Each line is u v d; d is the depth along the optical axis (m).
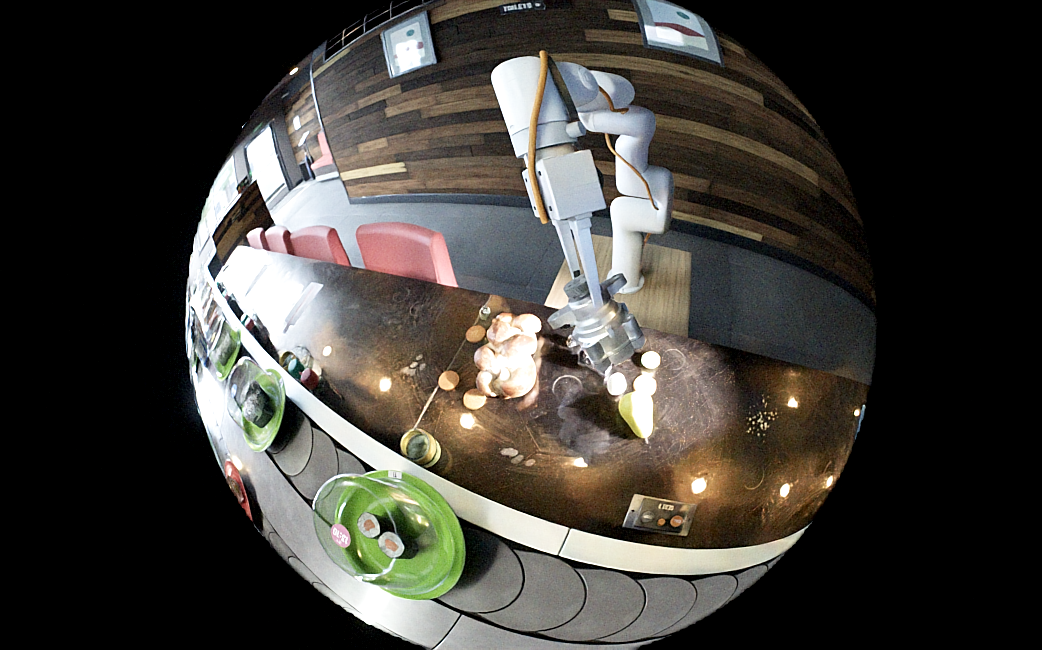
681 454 0.557
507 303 0.873
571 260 0.439
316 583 0.161
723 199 1.748
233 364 0.395
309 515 0.247
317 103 2.087
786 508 0.384
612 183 2.049
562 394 0.687
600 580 0.203
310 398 0.360
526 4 1.086
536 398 0.689
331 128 2.370
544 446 0.618
